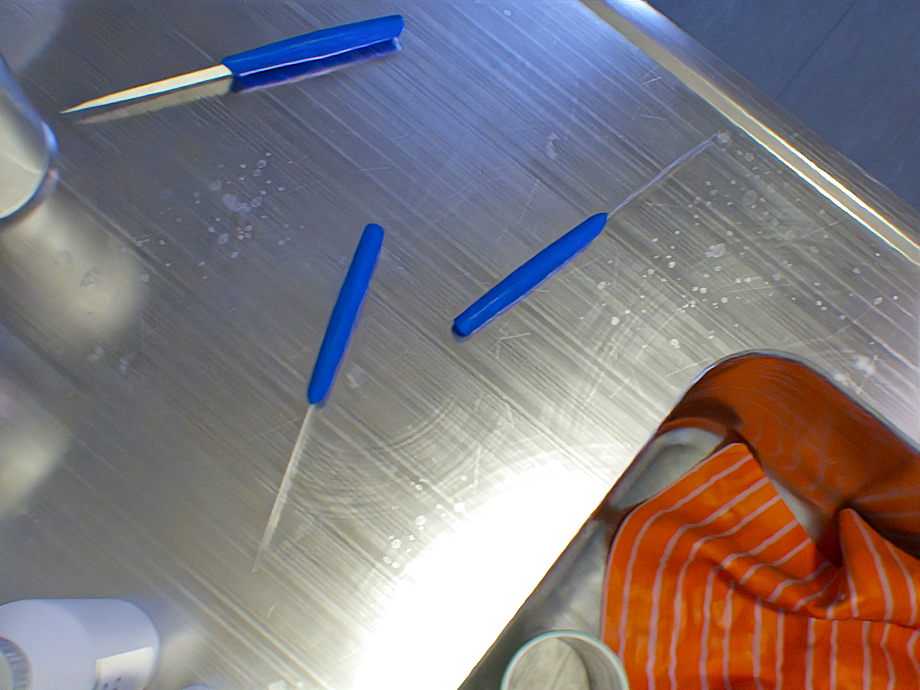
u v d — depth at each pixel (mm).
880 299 698
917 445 683
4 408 635
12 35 682
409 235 679
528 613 806
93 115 676
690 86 716
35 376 640
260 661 619
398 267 674
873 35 1753
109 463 634
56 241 658
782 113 713
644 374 674
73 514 627
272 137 684
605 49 717
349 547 637
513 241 684
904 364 691
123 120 677
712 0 1740
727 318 686
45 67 679
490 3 716
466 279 676
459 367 664
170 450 639
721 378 739
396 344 664
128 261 659
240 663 618
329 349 639
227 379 650
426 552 640
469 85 703
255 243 669
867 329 693
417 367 662
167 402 644
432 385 661
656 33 717
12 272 652
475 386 663
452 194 687
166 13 694
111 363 646
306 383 654
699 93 716
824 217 706
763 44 1732
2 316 646
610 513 828
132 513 630
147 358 648
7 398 636
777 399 751
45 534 623
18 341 644
